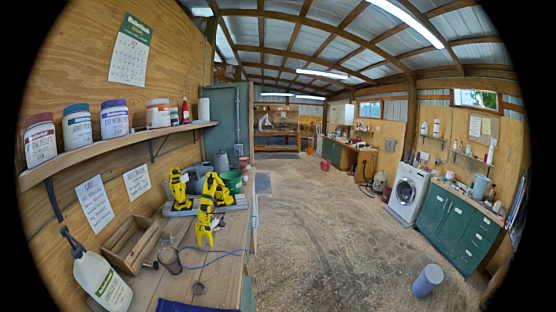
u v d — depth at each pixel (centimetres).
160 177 83.1
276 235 181.7
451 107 107.3
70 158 12.0
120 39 28.4
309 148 595.4
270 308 87.3
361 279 104.3
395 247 131.7
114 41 25.6
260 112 638.0
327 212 228.0
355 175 347.7
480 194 48.7
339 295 93.0
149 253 43.0
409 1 42.9
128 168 53.5
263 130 637.6
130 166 55.1
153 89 68.1
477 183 55.6
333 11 118.3
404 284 78.5
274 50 266.2
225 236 63.7
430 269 61.8
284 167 449.8
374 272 107.7
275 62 360.3
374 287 90.4
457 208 78.0
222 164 131.2
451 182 106.1
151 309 20.8
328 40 191.8
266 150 677.9
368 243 151.1
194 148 139.3
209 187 112.9
